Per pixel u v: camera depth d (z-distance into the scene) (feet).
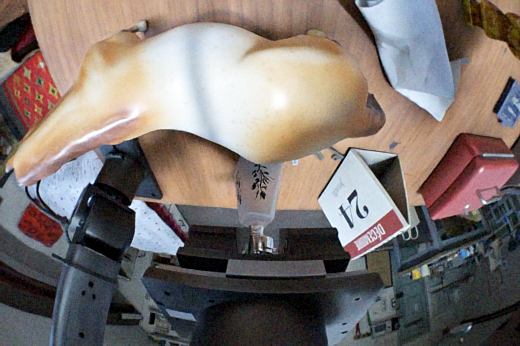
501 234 5.435
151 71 0.182
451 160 0.673
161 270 0.228
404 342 6.282
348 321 0.231
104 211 0.590
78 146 0.178
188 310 0.238
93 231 0.533
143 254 10.888
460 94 0.465
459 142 0.606
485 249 3.257
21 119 3.357
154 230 4.794
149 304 8.844
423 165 0.808
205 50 0.174
